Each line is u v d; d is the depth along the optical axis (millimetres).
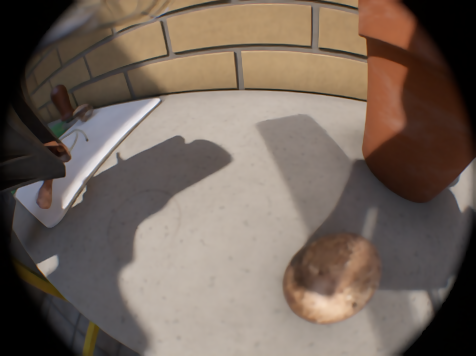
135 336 69
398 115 86
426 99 60
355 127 190
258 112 224
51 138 112
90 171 170
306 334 69
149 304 85
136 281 95
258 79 270
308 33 199
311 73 242
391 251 90
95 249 110
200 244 112
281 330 72
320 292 59
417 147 82
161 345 68
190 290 92
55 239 114
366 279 56
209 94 284
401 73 68
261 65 252
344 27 175
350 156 156
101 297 84
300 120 204
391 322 59
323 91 258
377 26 62
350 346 57
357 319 68
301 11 177
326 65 226
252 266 100
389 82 82
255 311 81
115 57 265
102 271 98
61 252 105
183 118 232
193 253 108
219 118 221
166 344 68
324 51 214
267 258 102
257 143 179
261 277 95
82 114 279
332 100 243
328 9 163
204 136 196
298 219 118
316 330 69
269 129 194
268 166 155
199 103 261
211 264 102
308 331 70
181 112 246
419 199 105
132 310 81
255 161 161
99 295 85
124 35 230
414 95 67
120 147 203
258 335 72
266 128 196
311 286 63
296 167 152
